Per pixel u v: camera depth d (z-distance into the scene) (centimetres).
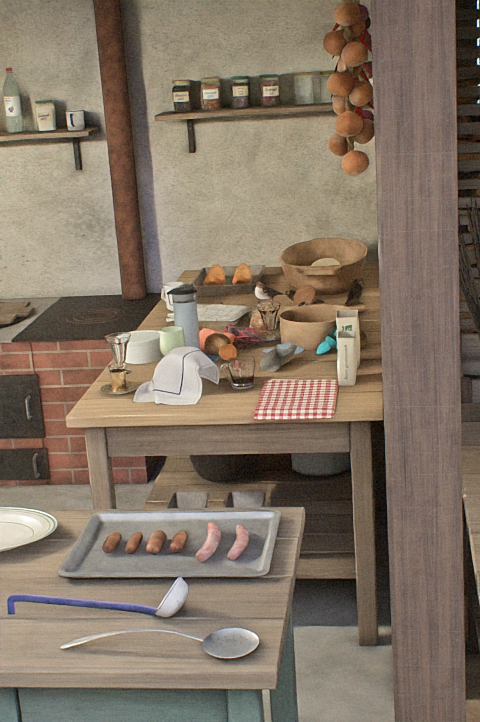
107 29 502.1
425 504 170.4
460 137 460.2
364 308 431.8
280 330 401.7
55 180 540.6
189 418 335.4
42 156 538.2
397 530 172.1
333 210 528.6
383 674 338.1
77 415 340.5
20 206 546.3
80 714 215.7
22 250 552.3
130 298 535.3
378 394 340.6
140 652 211.6
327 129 518.7
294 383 353.5
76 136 511.3
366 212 527.0
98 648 214.0
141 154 532.2
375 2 151.5
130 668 206.5
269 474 435.8
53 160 538.0
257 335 409.7
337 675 339.2
